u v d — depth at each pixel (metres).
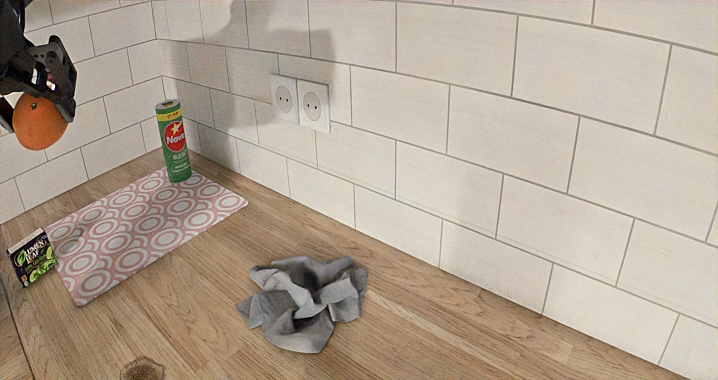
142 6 1.091
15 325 0.614
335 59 0.744
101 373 0.548
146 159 1.183
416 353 0.596
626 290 0.539
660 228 0.483
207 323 0.645
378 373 0.568
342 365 0.581
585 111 0.504
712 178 0.422
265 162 0.987
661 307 0.511
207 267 0.763
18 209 0.923
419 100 0.663
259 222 0.890
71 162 1.026
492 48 0.557
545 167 0.565
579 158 0.529
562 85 0.512
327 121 0.797
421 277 0.735
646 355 0.545
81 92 1.007
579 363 0.559
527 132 0.566
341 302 0.680
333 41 0.733
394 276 0.739
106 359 0.571
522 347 0.593
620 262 0.534
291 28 0.787
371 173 0.782
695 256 0.461
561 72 0.508
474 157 0.634
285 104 0.857
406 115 0.688
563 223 0.574
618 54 0.454
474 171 0.642
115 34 1.047
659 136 0.452
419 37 0.624
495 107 0.585
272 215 0.912
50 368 0.545
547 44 0.507
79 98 1.006
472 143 0.628
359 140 0.773
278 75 0.845
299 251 0.804
